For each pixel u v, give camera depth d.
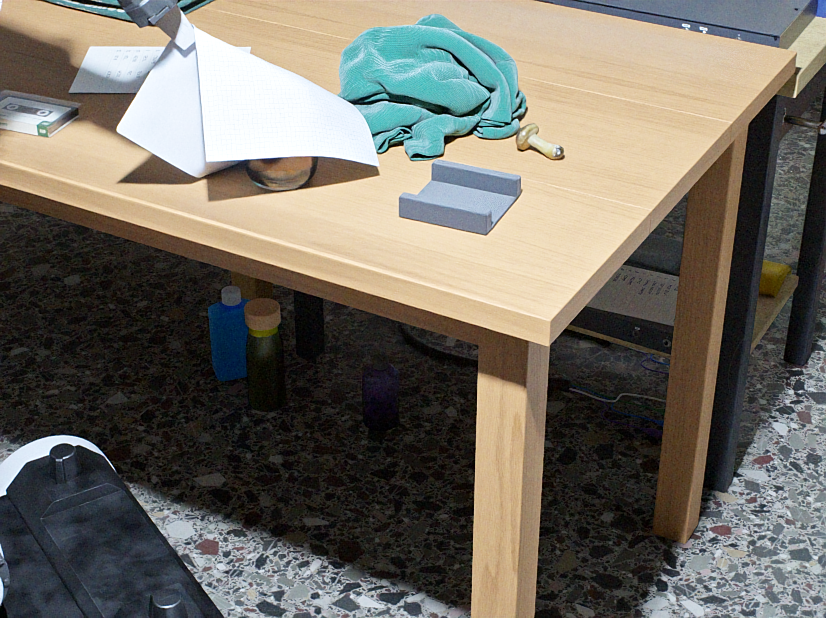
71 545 2.058
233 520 2.402
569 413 2.650
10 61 1.964
